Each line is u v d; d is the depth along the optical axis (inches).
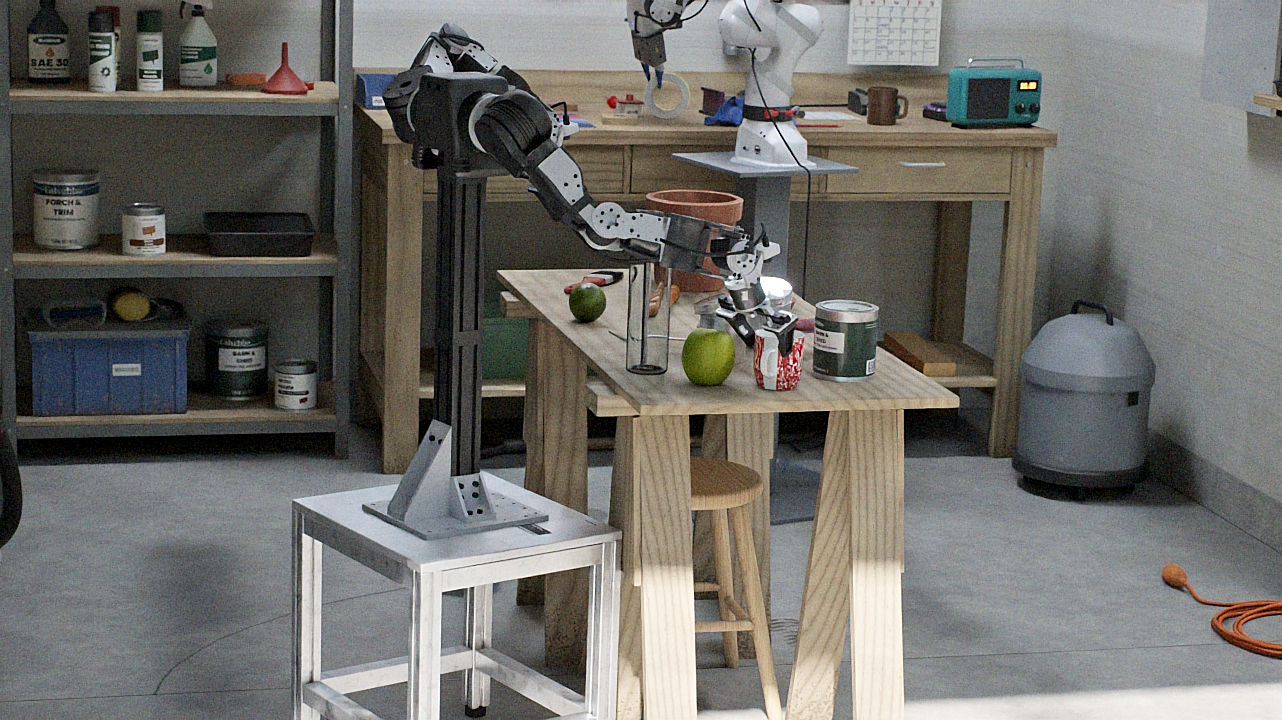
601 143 245.01
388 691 187.92
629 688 177.56
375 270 263.56
